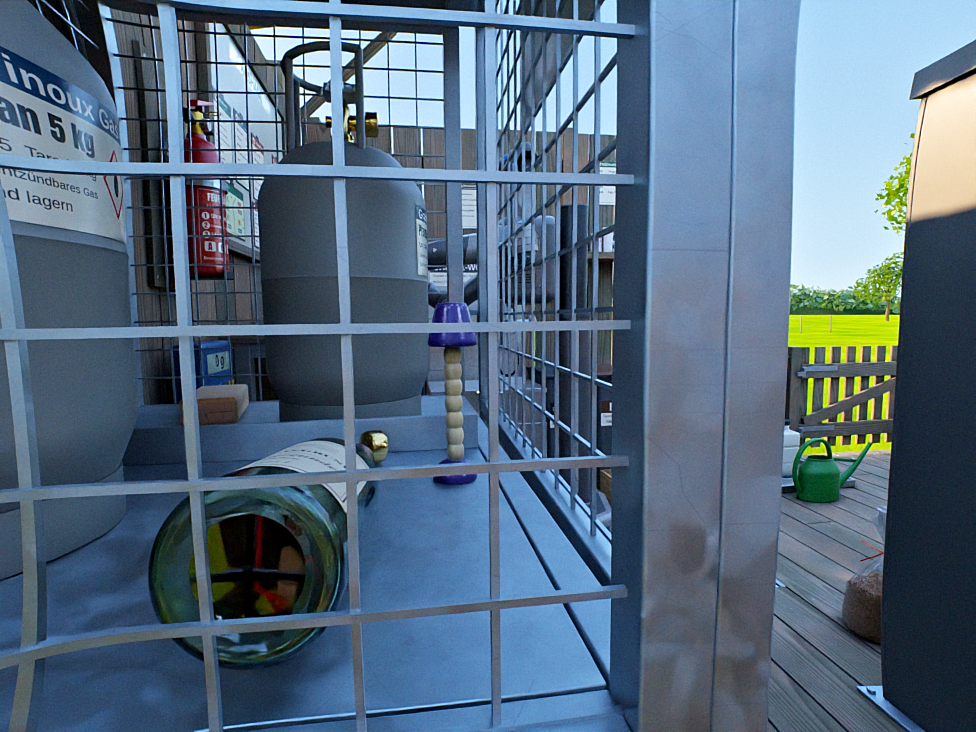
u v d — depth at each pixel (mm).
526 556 335
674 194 172
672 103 169
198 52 1325
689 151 171
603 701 208
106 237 360
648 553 183
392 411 701
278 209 647
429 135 2827
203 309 1364
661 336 176
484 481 484
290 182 637
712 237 175
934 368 1080
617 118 194
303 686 218
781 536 2138
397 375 687
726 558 194
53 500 333
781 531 2194
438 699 211
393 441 592
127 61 999
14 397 160
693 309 177
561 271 1715
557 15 431
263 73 1997
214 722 179
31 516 163
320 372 653
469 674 226
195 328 164
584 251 1695
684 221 173
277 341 671
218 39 1448
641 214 176
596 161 347
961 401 1033
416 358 714
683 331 177
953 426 1048
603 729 194
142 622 264
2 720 214
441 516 402
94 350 347
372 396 679
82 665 235
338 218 169
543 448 518
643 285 176
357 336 654
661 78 167
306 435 577
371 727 196
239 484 171
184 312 165
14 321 158
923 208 1095
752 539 194
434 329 176
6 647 255
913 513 1134
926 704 1157
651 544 183
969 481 1028
